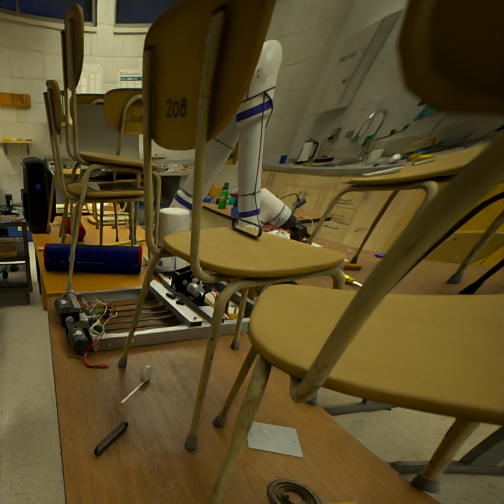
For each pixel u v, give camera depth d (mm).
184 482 845
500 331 530
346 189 1818
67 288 1823
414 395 411
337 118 5244
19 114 5020
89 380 1182
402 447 2011
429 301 614
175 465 887
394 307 604
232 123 1766
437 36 283
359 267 2080
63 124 4923
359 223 4212
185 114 692
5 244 3488
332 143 5267
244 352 1336
